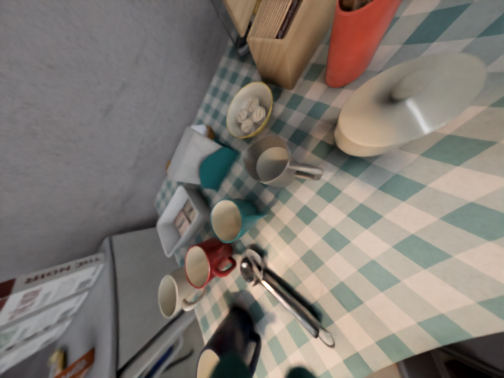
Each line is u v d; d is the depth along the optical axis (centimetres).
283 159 19.3
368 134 13.6
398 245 16.8
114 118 37.0
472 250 14.7
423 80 10.6
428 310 15.7
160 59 35.9
